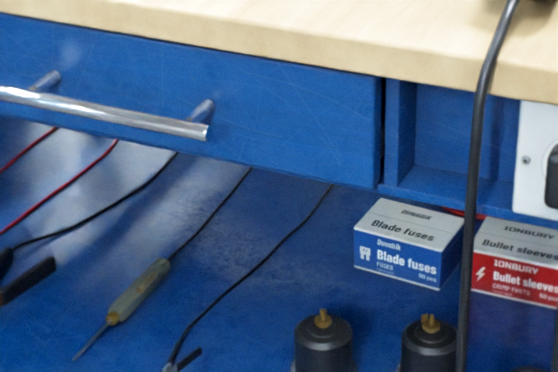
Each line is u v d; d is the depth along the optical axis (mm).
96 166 1475
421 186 862
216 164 1471
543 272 1190
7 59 937
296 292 1243
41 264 1268
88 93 920
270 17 828
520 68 756
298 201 1393
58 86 929
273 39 822
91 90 917
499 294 1223
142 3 856
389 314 1207
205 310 1215
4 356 1169
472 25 806
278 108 853
